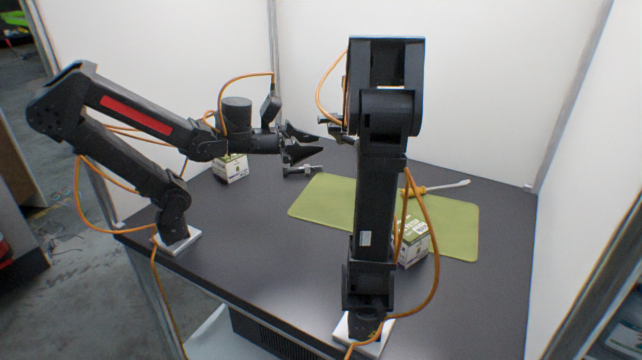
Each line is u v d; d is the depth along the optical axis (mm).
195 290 1639
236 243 789
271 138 744
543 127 888
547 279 574
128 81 772
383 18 960
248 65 1098
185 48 879
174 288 1647
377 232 492
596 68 683
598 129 539
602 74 618
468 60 903
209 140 697
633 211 277
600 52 689
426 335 599
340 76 1106
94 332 1448
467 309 644
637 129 378
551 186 794
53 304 1562
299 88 1204
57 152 2774
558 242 577
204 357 1128
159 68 830
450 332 604
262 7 1081
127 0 722
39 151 2787
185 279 772
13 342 1402
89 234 1960
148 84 817
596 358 1226
